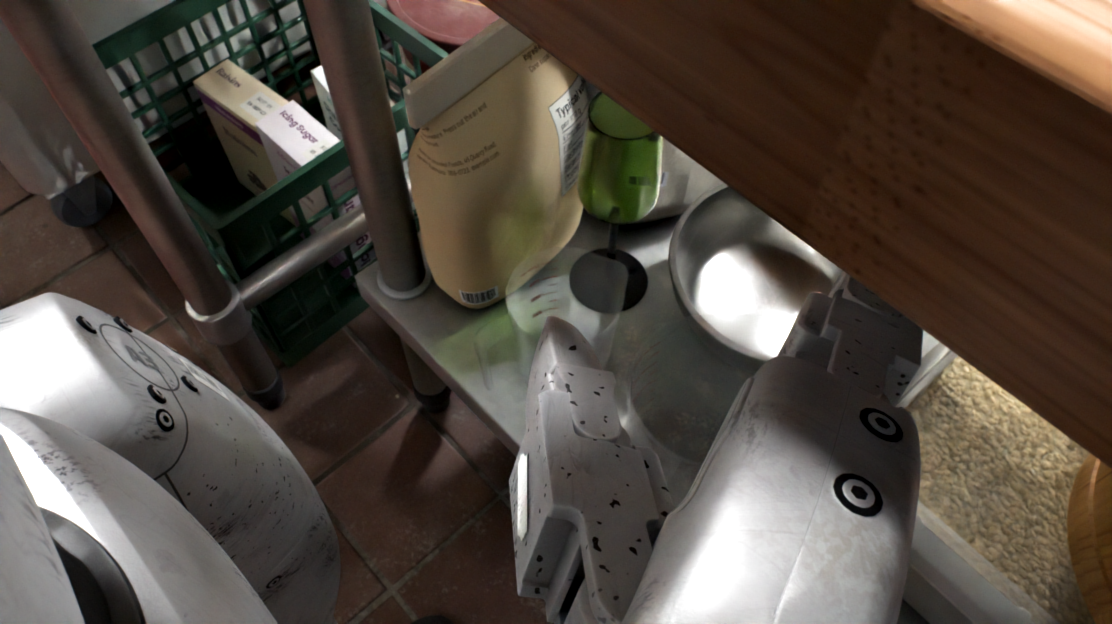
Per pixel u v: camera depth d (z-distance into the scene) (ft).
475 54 1.962
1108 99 0.246
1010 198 0.289
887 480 0.473
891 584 0.430
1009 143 0.278
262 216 2.844
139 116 3.510
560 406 0.606
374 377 3.489
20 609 0.235
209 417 1.049
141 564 0.587
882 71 0.298
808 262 2.651
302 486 1.277
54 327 0.916
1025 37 0.256
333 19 1.765
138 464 0.917
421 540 3.127
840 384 0.534
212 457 1.015
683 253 2.536
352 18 1.780
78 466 0.628
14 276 3.758
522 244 2.420
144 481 0.696
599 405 0.619
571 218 2.594
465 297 2.511
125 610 0.550
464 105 2.031
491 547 3.114
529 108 2.146
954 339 0.349
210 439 1.020
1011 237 0.298
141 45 3.320
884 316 0.665
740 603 0.415
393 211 2.306
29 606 0.244
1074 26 0.252
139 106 3.593
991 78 0.269
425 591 3.031
